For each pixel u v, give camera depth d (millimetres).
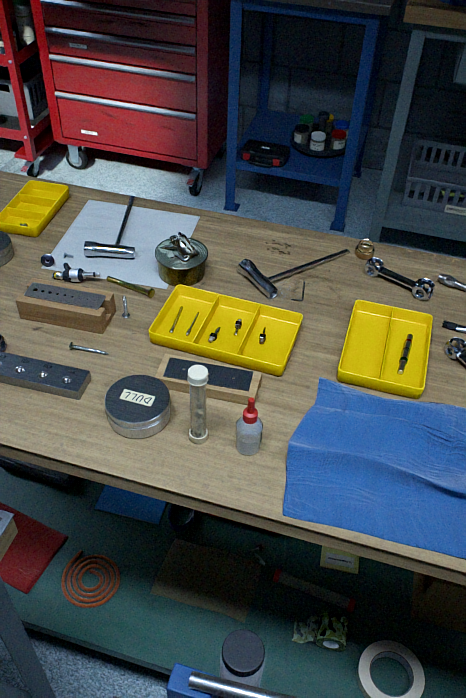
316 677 1230
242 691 553
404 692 1215
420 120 2792
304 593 1344
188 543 1397
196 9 2270
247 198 2800
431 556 690
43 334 911
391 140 2183
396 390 841
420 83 2692
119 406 781
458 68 1986
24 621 1289
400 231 2657
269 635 1282
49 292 922
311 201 2797
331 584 1360
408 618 1314
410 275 1027
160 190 2827
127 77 2510
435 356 901
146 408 780
